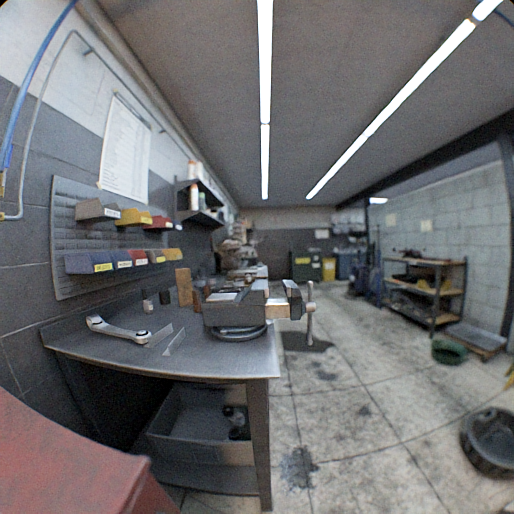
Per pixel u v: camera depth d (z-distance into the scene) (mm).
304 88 1184
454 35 344
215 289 1091
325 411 1074
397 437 720
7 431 88
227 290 1080
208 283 1477
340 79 1038
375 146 2047
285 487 570
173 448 581
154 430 619
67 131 452
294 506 465
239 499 513
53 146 410
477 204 1371
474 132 1142
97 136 614
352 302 3480
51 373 387
